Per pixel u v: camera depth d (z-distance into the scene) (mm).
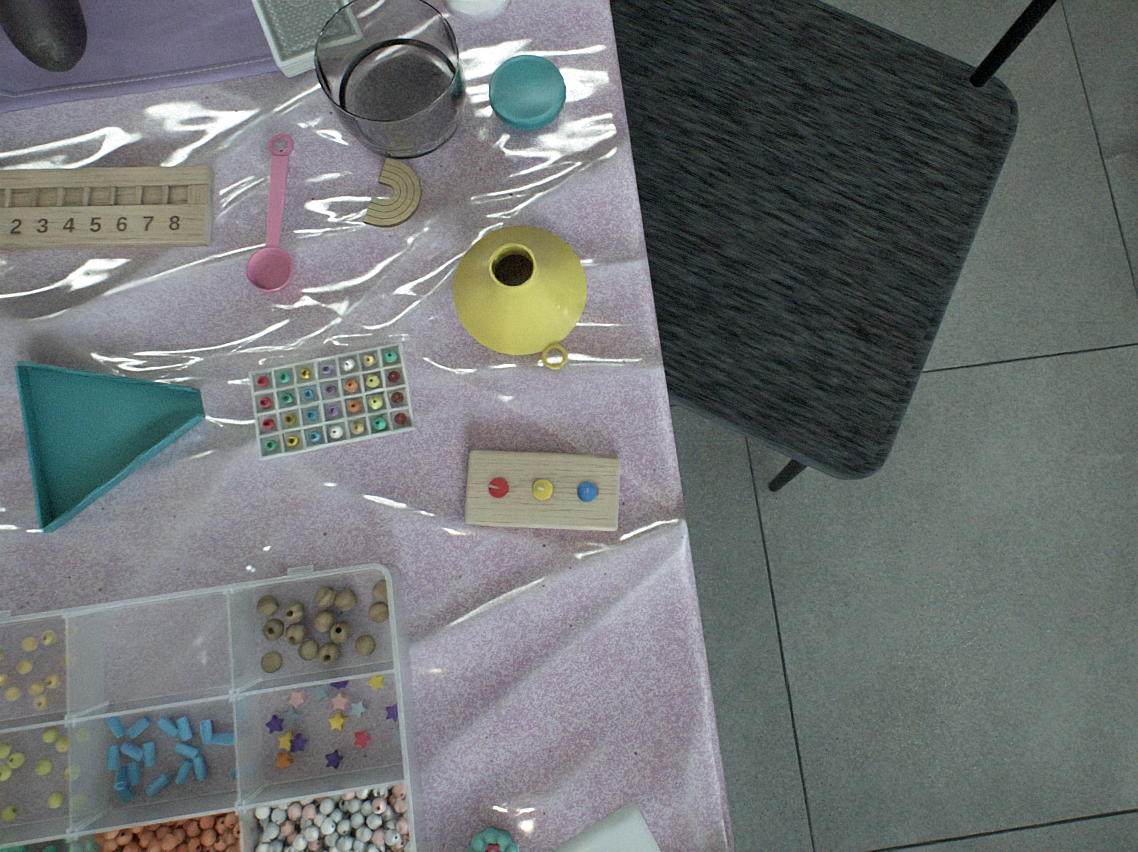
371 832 505
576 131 620
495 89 614
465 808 532
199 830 506
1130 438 1344
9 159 606
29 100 611
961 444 1336
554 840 530
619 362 588
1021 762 1248
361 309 591
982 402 1349
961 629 1282
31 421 563
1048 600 1293
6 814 515
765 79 947
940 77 952
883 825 1228
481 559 561
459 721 541
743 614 1279
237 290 591
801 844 1220
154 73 618
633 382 586
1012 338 1370
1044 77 1459
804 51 954
